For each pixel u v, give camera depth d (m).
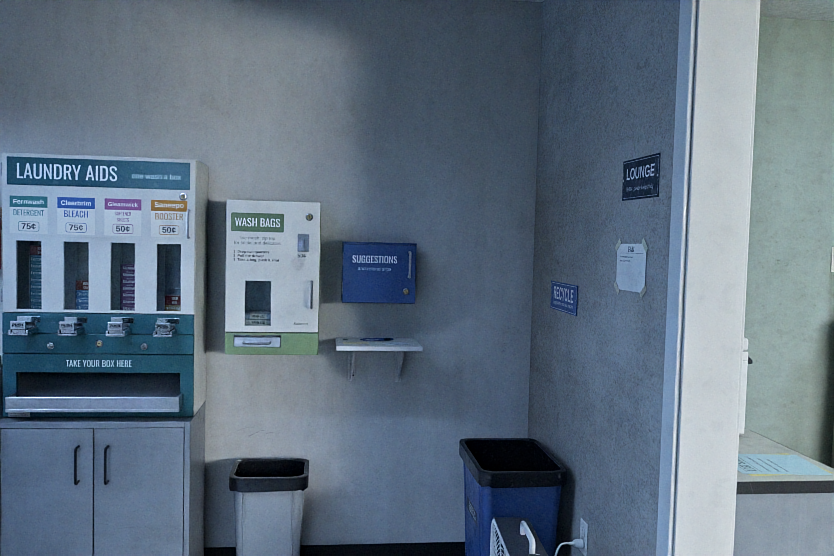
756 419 3.521
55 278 2.805
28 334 2.715
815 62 3.456
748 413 3.515
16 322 2.700
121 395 2.907
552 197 3.088
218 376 3.220
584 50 2.736
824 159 3.488
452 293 3.319
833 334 3.542
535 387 3.282
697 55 1.898
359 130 3.232
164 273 2.959
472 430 3.364
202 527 3.169
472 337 3.340
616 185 2.410
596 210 2.584
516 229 3.336
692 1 1.900
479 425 3.367
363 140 3.236
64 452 2.776
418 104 3.255
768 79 3.434
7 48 3.049
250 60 3.163
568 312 2.845
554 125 3.080
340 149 3.227
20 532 2.774
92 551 2.809
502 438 3.148
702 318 1.939
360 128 3.232
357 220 3.252
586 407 2.645
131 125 3.121
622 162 2.365
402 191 3.268
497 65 3.286
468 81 3.275
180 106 3.140
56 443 2.771
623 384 2.324
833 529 2.333
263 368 3.241
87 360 2.835
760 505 2.299
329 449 3.294
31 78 3.066
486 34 3.272
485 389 3.361
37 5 3.053
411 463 3.340
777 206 3.474
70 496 2.788
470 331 3.338
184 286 2.861
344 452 3.302
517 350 3.368
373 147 3.243
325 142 3.218
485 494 2.711
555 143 3.062
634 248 2.256
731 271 1.941
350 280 3.113
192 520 2.916
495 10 3.271
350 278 3.113
